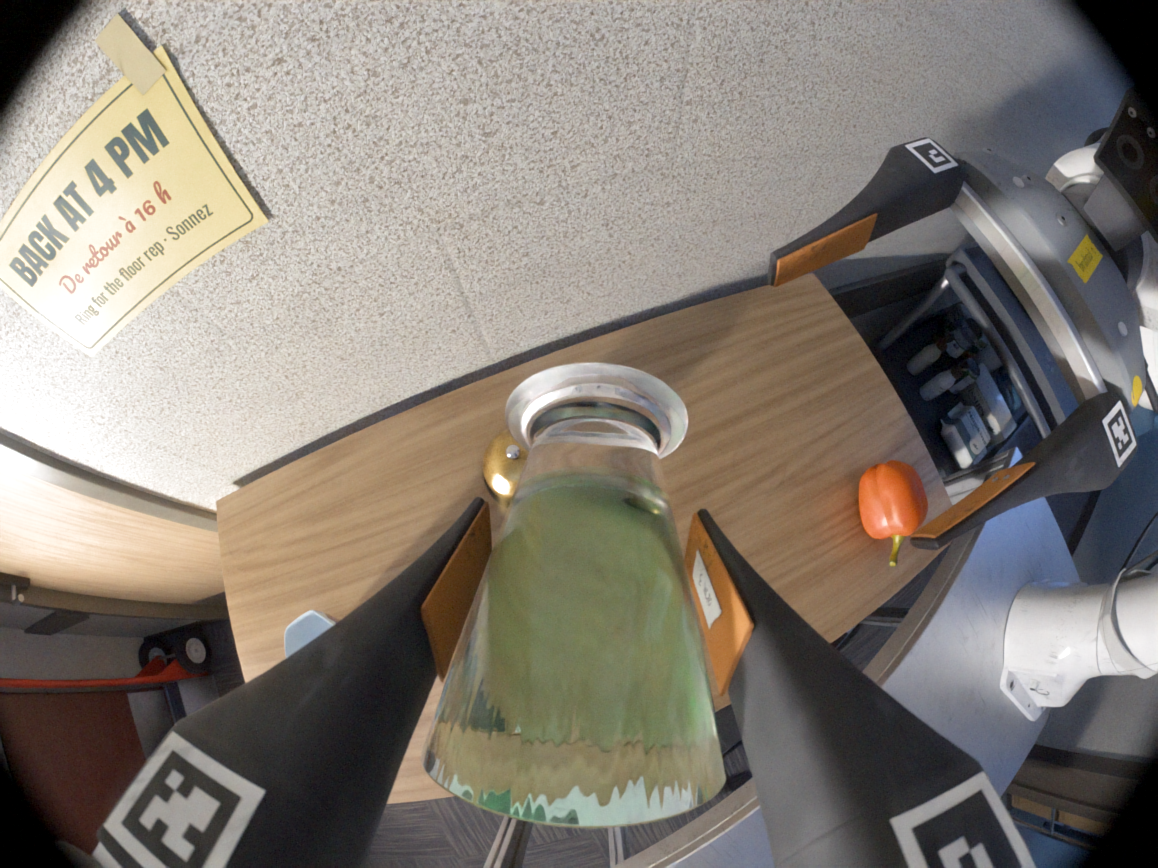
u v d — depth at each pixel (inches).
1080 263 2.10
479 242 11.18
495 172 9.09
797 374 16.57
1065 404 15.33
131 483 11.37
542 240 12.11
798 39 6.55
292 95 4.78
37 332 3.80
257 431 13.92
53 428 6.13
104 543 15.28
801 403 16.06
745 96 8.56
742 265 17.42
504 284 13.35
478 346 16.01
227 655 41.95
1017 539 11.92
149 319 6.84
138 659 34.60
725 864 8.60
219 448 13.39
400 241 9.87
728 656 2.53
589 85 7.43
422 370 15.84
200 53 2.68
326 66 4.62
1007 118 8.67
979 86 7.11
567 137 8.78
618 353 17.18
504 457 13.70
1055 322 2.76
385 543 14.63
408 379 15.96
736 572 2.86
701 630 13.12
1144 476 24.53
